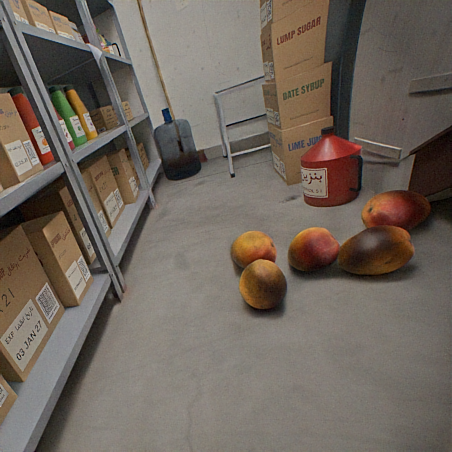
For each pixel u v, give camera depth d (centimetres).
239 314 75.9
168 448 53.3
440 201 81.8
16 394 63.5
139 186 180.0
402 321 55.3
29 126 90.2
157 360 74.0
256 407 53.1
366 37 90.7
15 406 61.4
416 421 42.1
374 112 90.8
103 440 60.1
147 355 76.9
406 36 77.0
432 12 70.9
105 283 94.5
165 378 68.2
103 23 195.4
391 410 44.0
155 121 224.2
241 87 149.2
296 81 109.8
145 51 198.2
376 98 89.0
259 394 55.0
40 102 75.6
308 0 99.2
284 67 109.7
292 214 107.7
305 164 101.0
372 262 63.2
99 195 125.5
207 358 68.2
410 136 77.9
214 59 188.6
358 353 53.2
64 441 63.3
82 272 91.4
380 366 49.8
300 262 74.4
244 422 51.6
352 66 97.9
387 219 72.6
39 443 65.0
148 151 239.1
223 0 170.9
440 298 56.8
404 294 60.1
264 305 69.3
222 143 199.6
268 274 65.9
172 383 66.2
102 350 85.3
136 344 82.1
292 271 81.1
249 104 197.2
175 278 102.4
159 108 217.8
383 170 91.1
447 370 46.3
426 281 61.0
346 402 47.1
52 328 80.5
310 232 71.8
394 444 40.7
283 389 53.7
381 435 41.9
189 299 89.7
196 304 86.5
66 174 82.8
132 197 152.9
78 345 74.2
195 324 79.6
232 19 174.3
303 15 100.9
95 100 225.1
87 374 79.2
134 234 149.8
